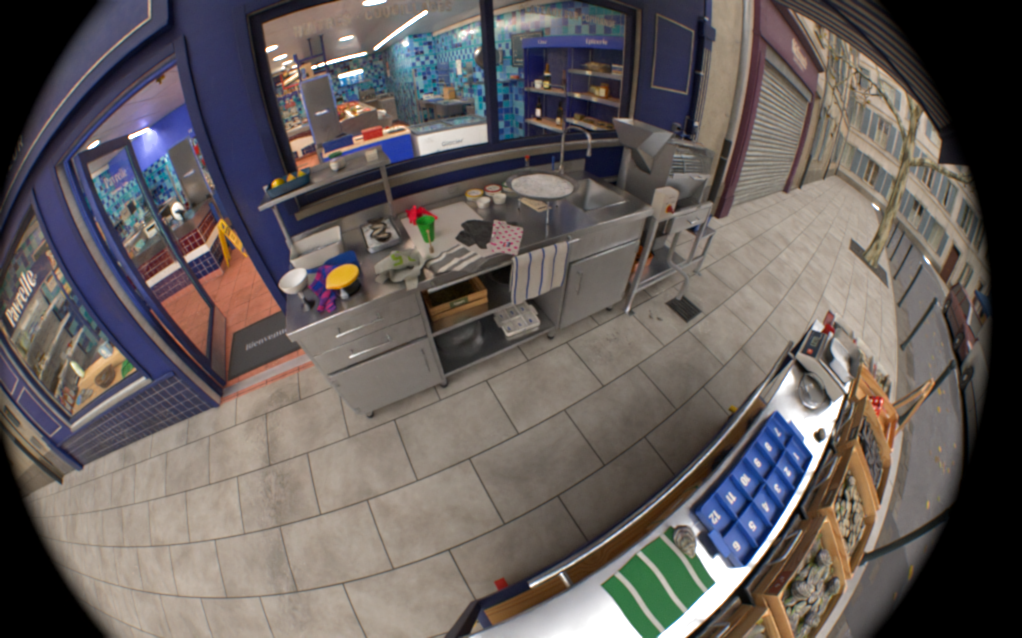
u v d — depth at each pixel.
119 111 0.805
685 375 1.747
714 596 0.362
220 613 0.650
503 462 1.481
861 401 0.506
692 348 1.889
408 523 1.260
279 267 1.404
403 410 1.713
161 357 1.198
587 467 1.425
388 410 1.714
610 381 1.776
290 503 1.275
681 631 0.323
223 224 3.048
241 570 0.917
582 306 1.844
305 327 1.005
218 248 2.917
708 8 1.179
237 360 1.983
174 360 1.301
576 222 1.395
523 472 1.437
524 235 1.325
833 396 0.604
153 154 2.500
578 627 0.389
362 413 1.531
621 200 1.612
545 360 1.917
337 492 1.353
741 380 1.656
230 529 1.082
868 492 0.298
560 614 0.417
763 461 0.566
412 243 1.329
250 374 1.895
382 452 1.530
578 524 1.222
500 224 1.359
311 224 1.360
